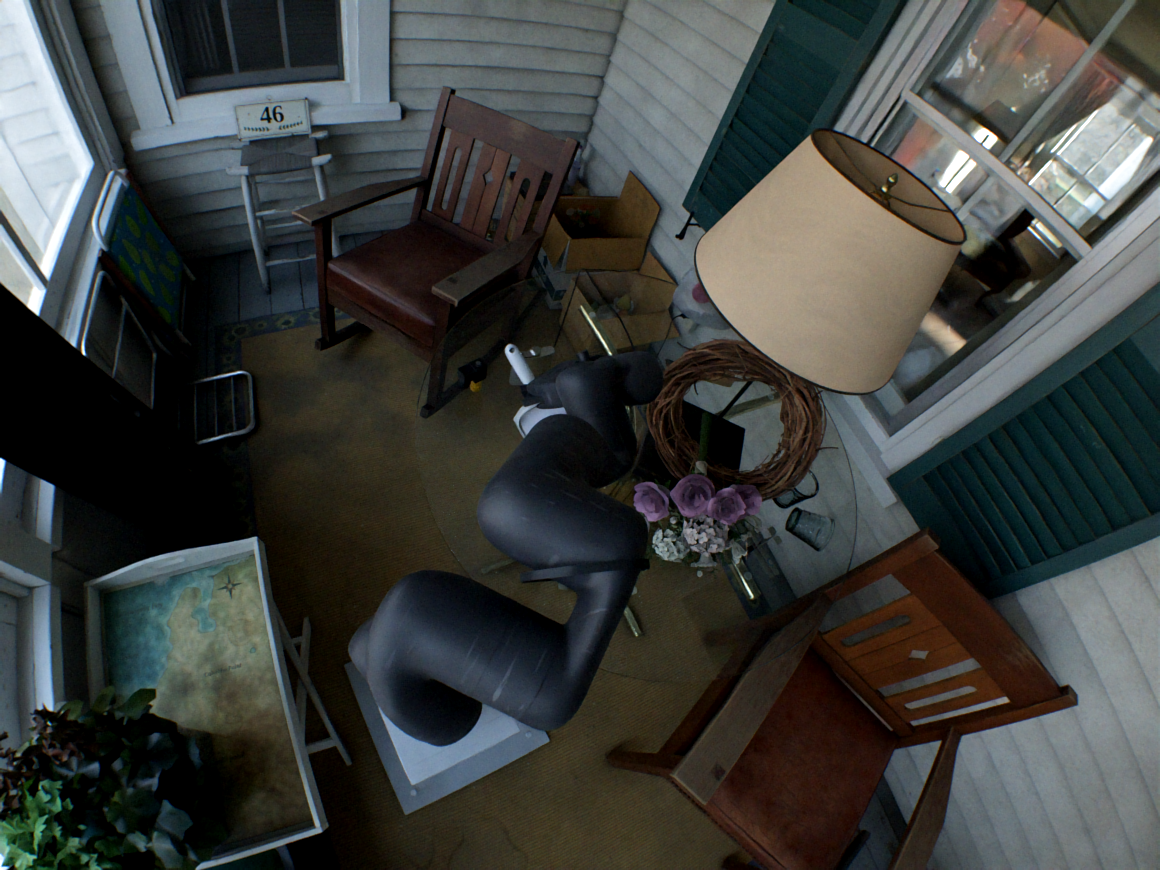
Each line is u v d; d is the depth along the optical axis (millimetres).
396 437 1748
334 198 1436
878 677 1113
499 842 1179
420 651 324
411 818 1159
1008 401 917
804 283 534
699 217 1699
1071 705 757
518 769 1296
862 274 497
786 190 526
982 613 857
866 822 1405
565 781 1306
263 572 963
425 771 742
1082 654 867
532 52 1801
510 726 815
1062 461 836
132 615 863
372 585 1465
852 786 1021
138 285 1325
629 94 1908
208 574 956
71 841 409
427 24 1538
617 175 2186
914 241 458
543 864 1171
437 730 363
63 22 873
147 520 997
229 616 927
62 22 867
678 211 1869
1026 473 917
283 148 1584
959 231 518
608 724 1421
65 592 808
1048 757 948
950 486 1118
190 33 1204
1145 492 688
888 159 576
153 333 1481
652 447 1035
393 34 1518
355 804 1140
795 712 1094
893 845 1373
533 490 361
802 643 1025
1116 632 789
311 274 2059
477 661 323
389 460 1696
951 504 1116
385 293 1467
